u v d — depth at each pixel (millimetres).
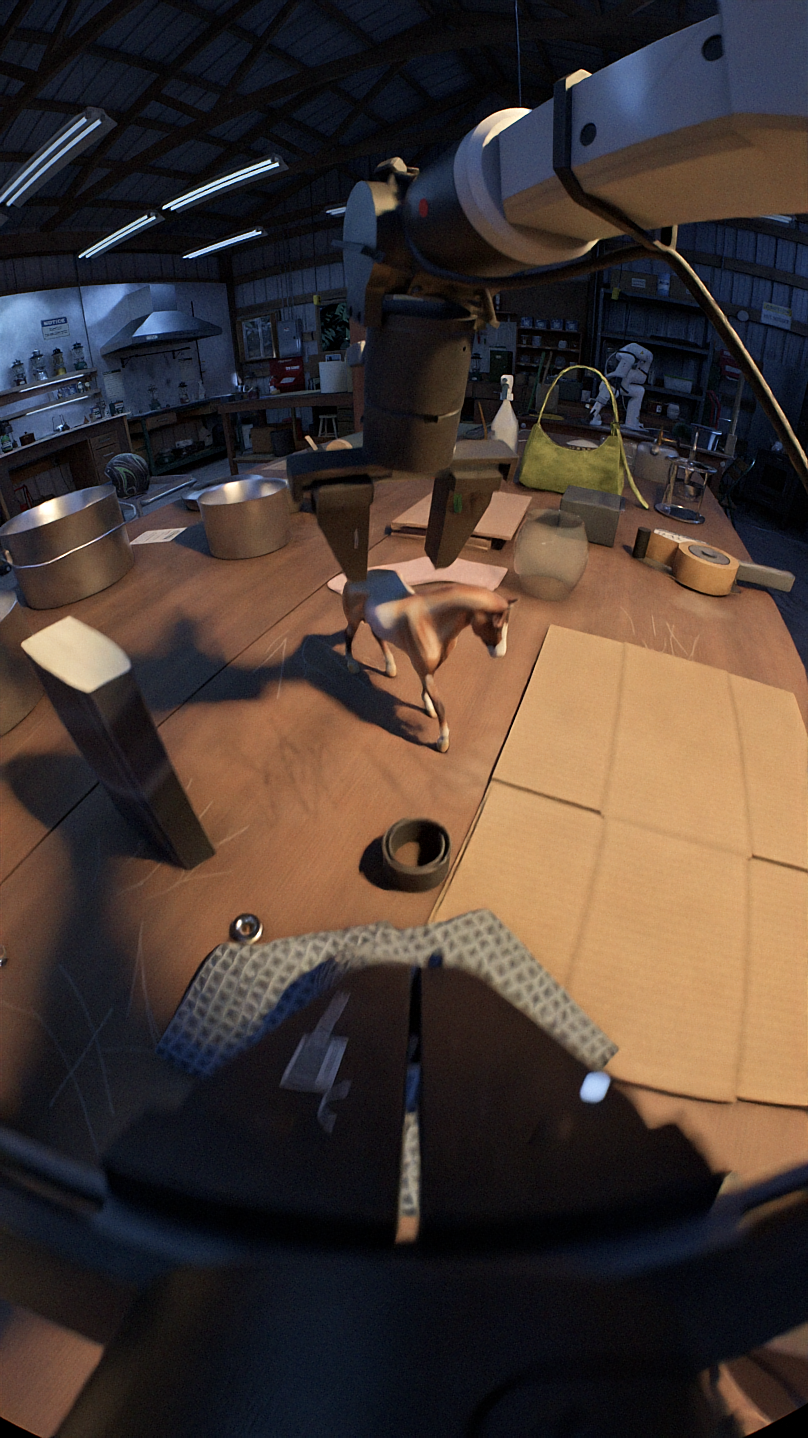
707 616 590
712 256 2900
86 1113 179
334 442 1115
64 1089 188
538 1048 69
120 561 732
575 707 440
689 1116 173
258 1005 237
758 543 3259
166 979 256
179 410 4796
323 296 4979
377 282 161
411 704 462
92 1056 208
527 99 2436
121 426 4229
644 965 247
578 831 333
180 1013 228
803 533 3637
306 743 425
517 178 79
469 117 2796
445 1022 81
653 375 3819
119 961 262
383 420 229
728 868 292
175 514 1020
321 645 546
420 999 99
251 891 311
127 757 244
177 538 878
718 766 370
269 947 259
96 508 646
